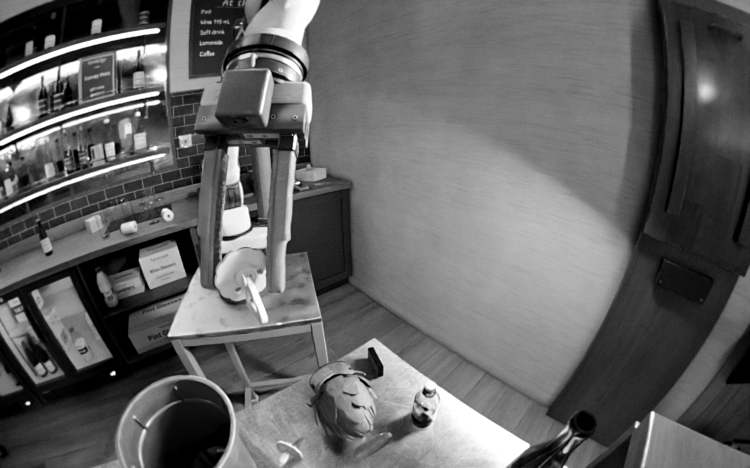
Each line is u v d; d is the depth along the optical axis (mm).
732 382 308
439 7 1013
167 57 1248
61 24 564
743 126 226
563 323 1026
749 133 213
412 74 1283
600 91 670
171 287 1385
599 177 780
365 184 1841
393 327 1864
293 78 171
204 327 592
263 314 161
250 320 633
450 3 964
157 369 1323
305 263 906
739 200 301
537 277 1092
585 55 656
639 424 173
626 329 751
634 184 676
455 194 1326
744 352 296
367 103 1599
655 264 632
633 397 719
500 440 335
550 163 921
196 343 580
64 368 835
